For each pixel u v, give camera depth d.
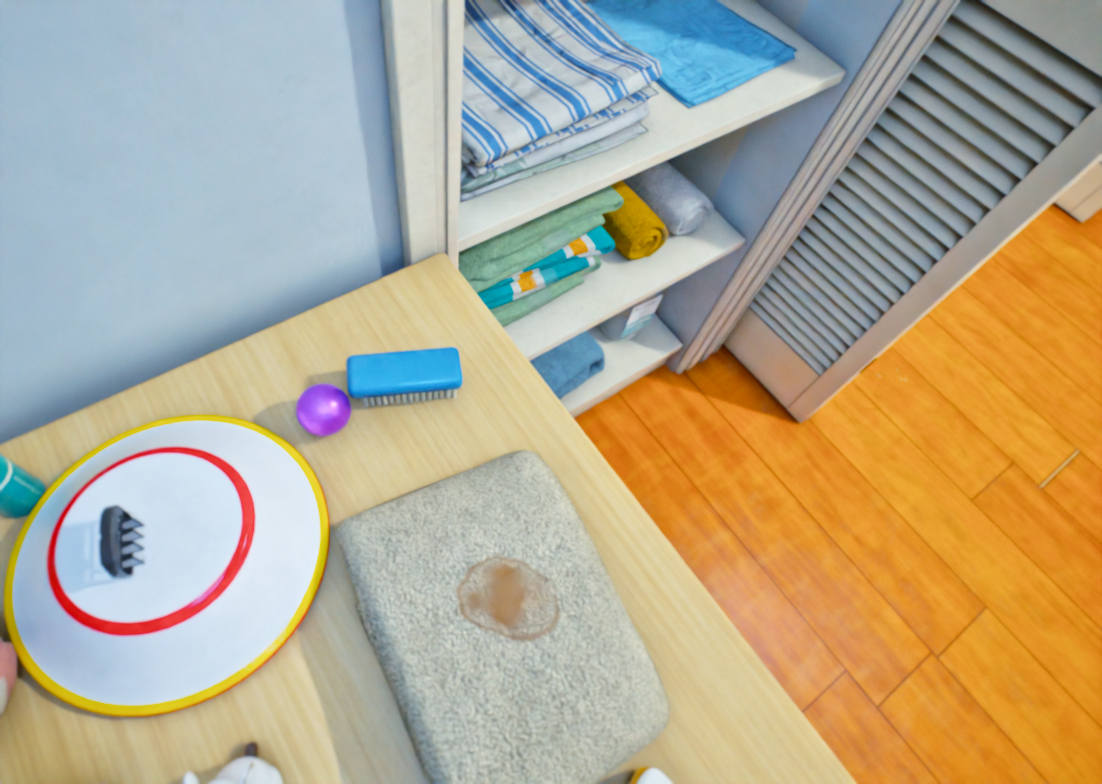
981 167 1.006
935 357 1.784
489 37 0.779
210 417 0.515
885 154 1.131
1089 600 1.475
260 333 0.568
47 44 0.333
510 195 0.737
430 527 0.459
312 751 0.417
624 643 0.420
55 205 0.400
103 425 0.511
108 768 0.402
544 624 0.425
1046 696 1.359
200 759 0.409
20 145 0.363
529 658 0.412
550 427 0.551
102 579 0.410
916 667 1.361
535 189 0.746
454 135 0.531
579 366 1.396
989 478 1.609
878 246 1.212
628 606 0.483
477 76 0.737
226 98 0.411
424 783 0.414
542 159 0.732
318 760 0.415
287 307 0.600
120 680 0.409
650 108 0.840
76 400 0.537
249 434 0.507
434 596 0.429
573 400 1.462
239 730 0.419
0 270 0.412
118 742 0.409
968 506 1.564
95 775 0.399
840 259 1.305
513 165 0.721
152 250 0.467
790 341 1.516
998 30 0.907
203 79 0.393
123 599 0.405
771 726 0.452
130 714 0.410
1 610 0.439
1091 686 1.378
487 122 0.687
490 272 0.928
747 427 1.612
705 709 0.453
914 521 1.530
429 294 0.607
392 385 0.518
